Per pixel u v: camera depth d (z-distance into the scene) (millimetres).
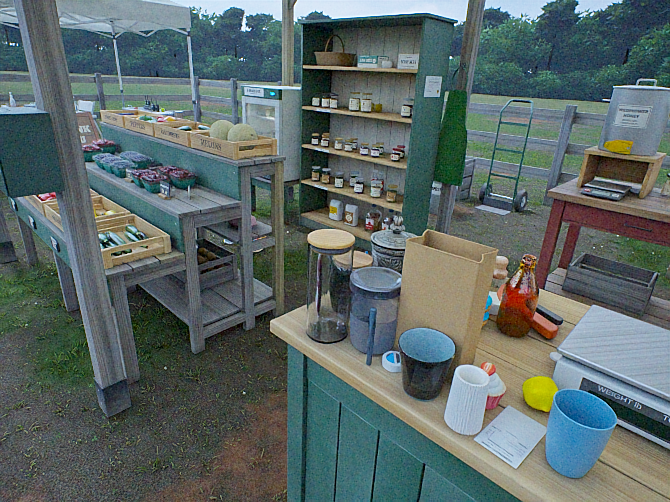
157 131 2610
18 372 2054
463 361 825
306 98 3806
